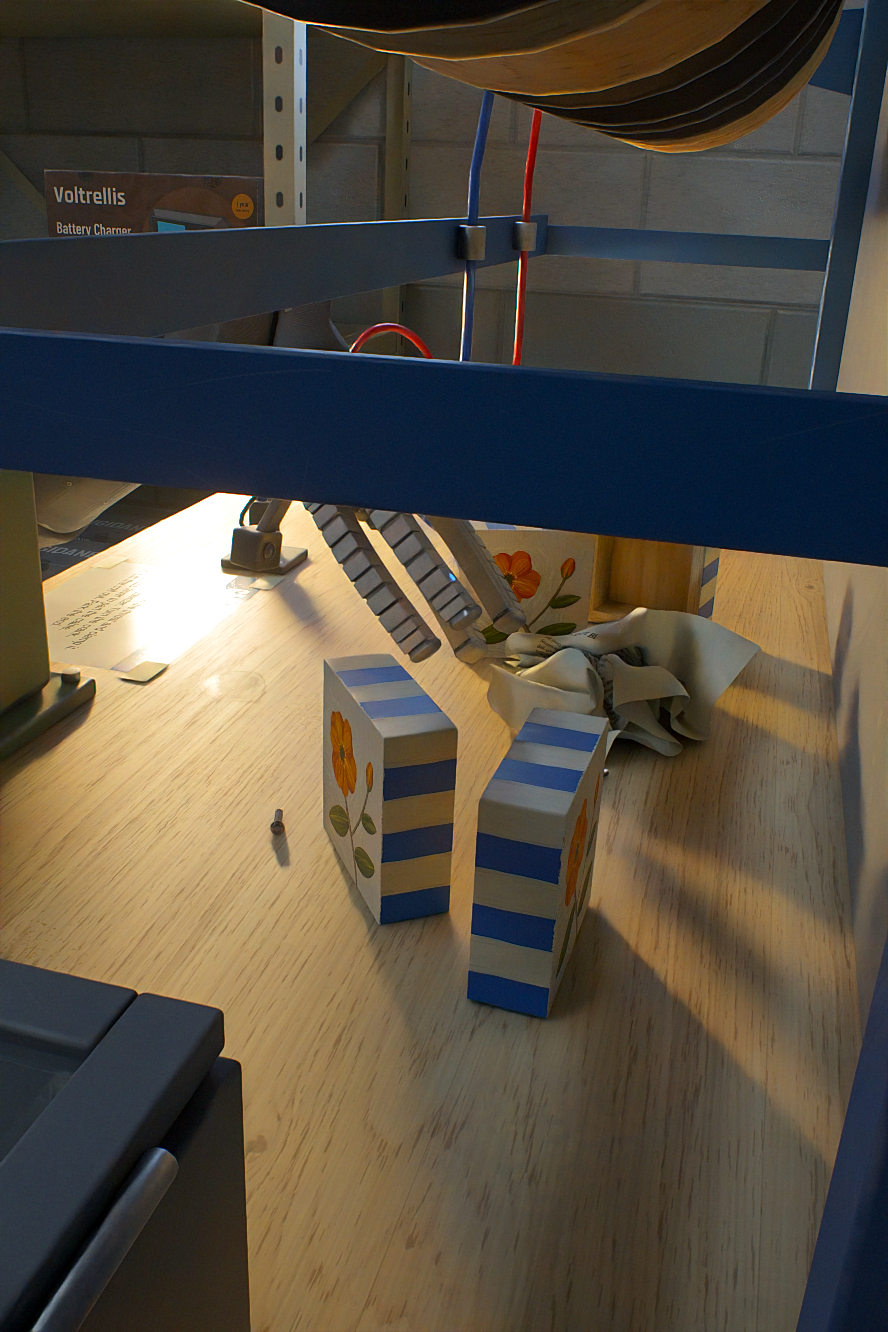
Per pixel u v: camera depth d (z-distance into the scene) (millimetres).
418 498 233
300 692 737
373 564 644
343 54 1748
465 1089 418
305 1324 328
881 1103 238
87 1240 216
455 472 229
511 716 695
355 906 522
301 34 1318
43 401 248
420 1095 414
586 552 782
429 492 232
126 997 274
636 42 487
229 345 234
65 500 815
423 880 508
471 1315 333
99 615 848
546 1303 338
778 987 480
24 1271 203
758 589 970
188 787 617
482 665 791
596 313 1784
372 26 318
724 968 490
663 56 486
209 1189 266
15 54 1880
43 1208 216
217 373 235
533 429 222
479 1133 399
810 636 870
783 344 1729
